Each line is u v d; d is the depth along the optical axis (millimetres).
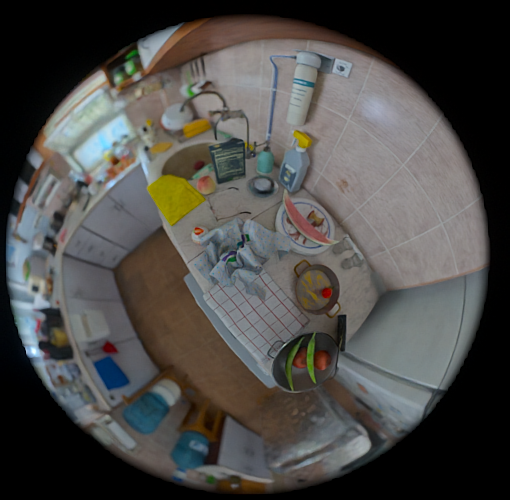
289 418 546
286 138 440
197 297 493
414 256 243
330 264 471
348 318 410
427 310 188
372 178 272
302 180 502
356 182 334
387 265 375
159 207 538
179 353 1111
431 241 163
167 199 551
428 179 104
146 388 560
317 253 451
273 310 422
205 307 482
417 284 250
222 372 1066
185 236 502
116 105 271
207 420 738
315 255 481
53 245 446
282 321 410
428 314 173
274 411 692
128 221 1022
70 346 267
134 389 522
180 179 593
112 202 750
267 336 396
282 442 316
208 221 519
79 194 630
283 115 354
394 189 224
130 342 898
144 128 567
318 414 463
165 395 618
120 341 789
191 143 713
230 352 1136
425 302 217
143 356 920
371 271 461
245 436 593
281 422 531
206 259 431
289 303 430
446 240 106
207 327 1207
